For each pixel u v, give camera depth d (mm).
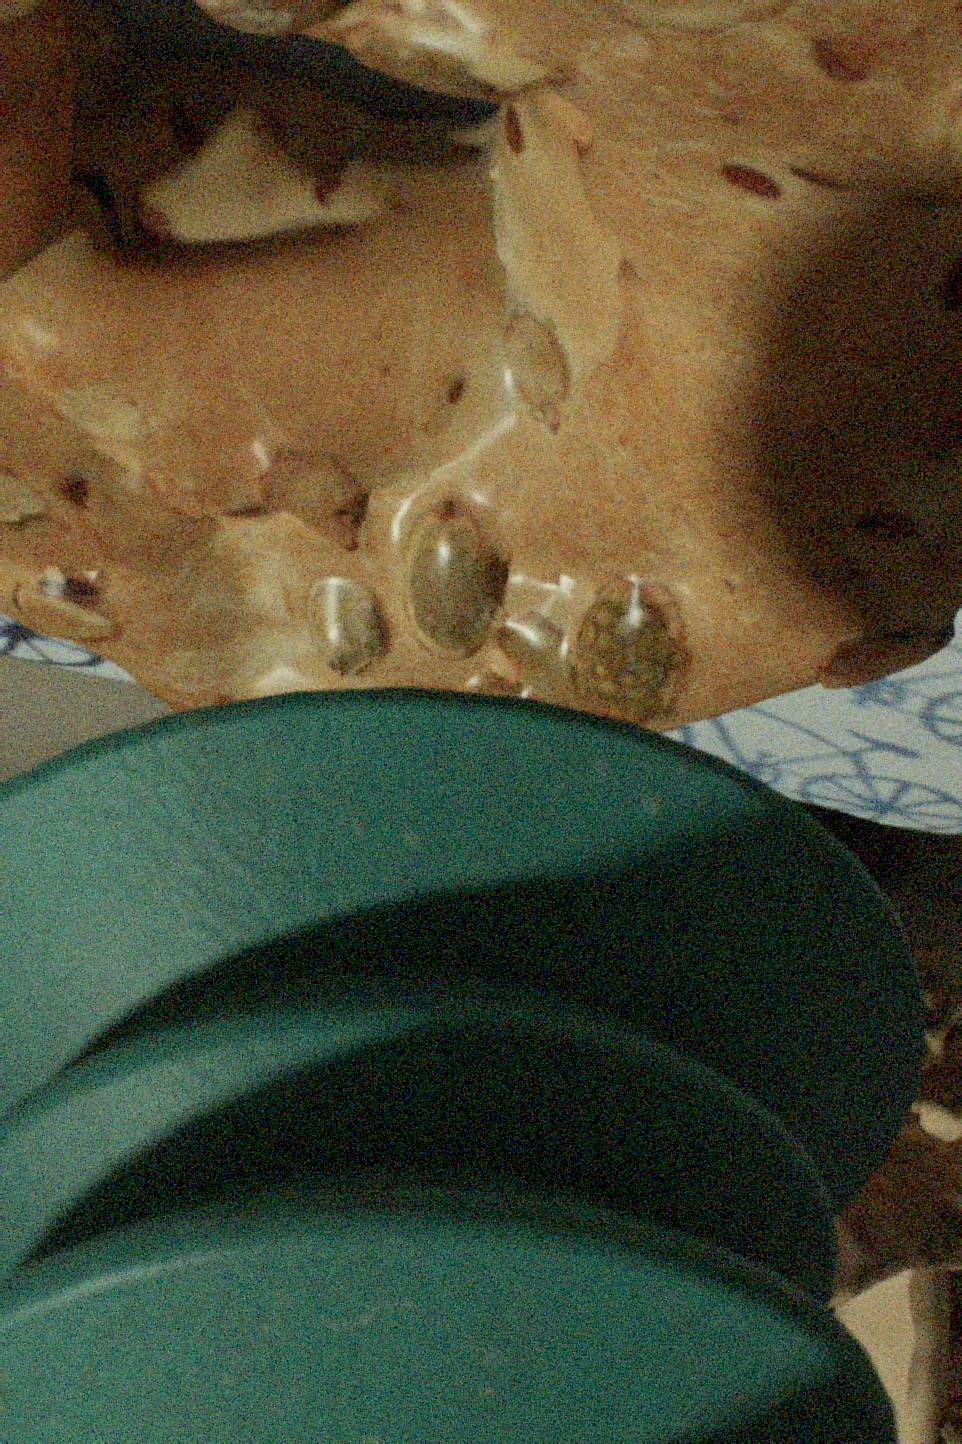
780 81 71
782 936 53
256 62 114
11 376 101
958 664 173
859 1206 219
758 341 89
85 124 101
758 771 210
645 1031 52
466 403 102
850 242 82
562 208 98
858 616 100
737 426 92
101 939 50
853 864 54
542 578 108
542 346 100
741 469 94
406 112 116
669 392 95
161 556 108
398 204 101
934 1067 239
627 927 51
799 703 192
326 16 75
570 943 50
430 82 76
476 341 101
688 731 202
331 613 111
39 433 103
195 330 99
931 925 308
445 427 103
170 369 100
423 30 74
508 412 103
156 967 50
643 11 68
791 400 89
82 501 105
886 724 190
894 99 71
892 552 96
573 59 74
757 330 88
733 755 207
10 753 282
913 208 80
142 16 112
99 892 50
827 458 90
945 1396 258
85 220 99
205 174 102
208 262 100
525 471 103
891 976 56
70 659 195
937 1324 247
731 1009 53
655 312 94
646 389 96
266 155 103
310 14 72
